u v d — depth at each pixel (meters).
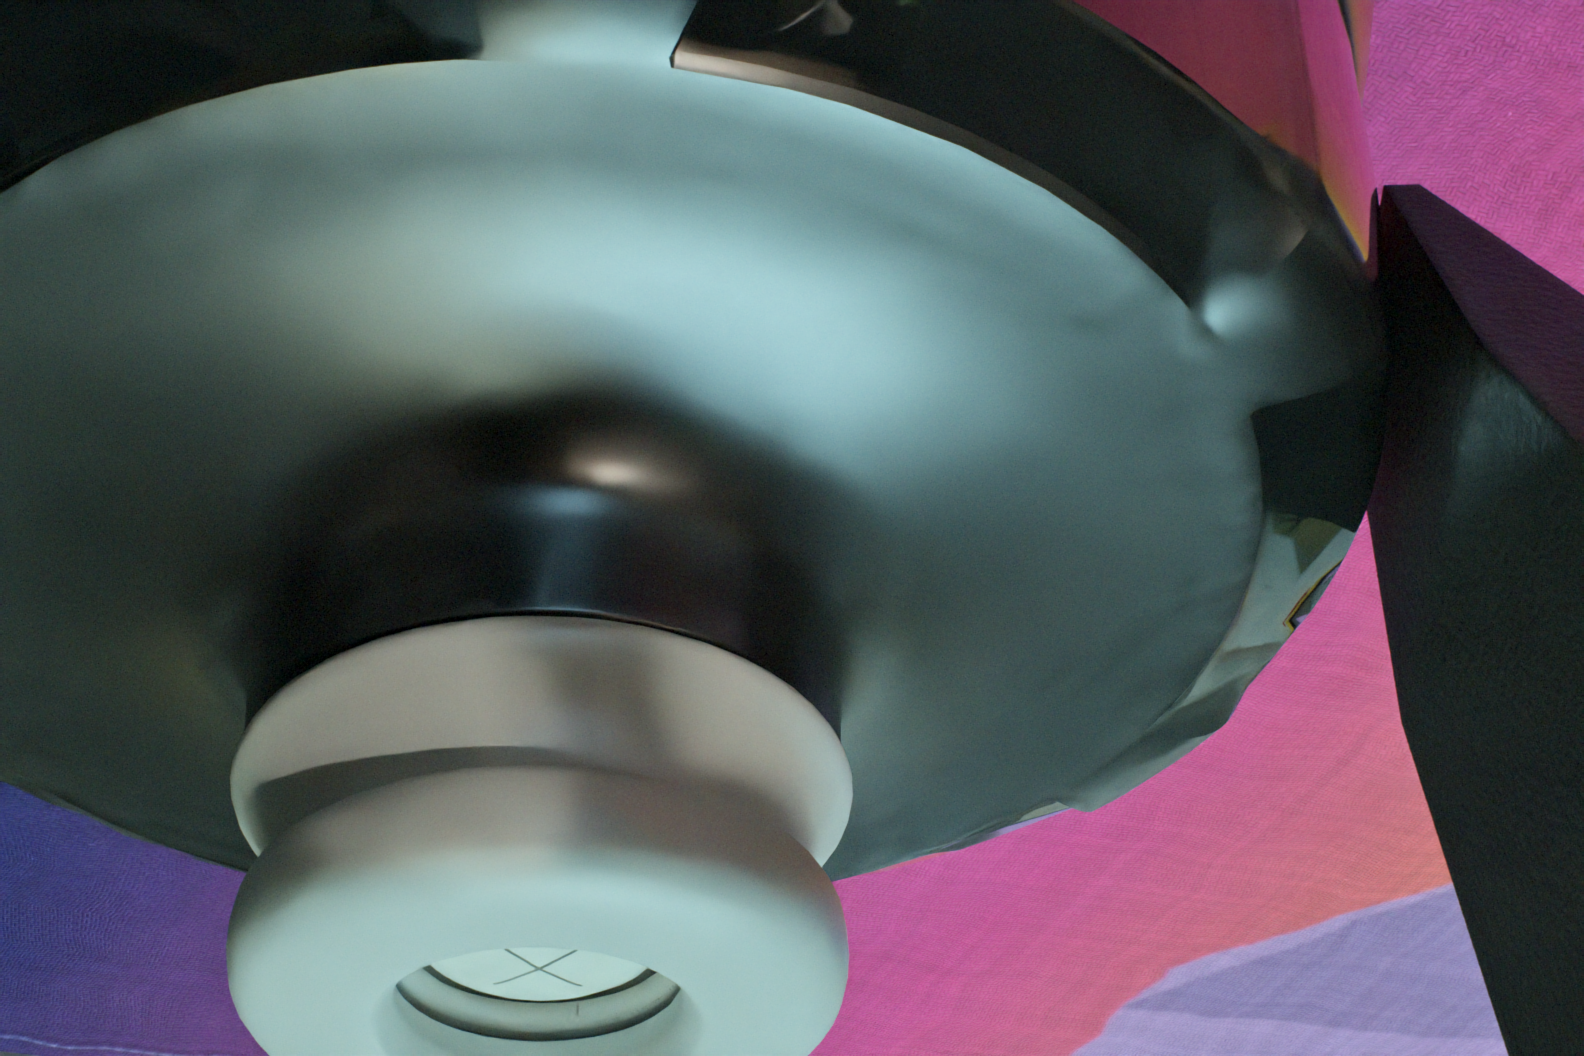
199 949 0.539
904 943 0.554
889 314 0.109
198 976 0.547
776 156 0.103
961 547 0.118
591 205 0.104
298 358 0.109
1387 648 0.482
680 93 0.101
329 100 0.101
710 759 0.109
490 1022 0.116
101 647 0.124
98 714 0.129
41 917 0.525
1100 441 0.116
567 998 0.115
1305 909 0.553
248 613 0.116
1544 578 0.109
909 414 0.112
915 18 0.101
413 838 0.103
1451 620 0.118
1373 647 0.481
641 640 0.107
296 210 0.104
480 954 0.112
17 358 0.110
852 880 0.533
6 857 0.508
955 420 0.113
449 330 0.107
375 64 0.100
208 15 0.100
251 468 0.112
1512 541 0.112
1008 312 0.109
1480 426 0.113
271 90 0.100
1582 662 0.107
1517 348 0.112
